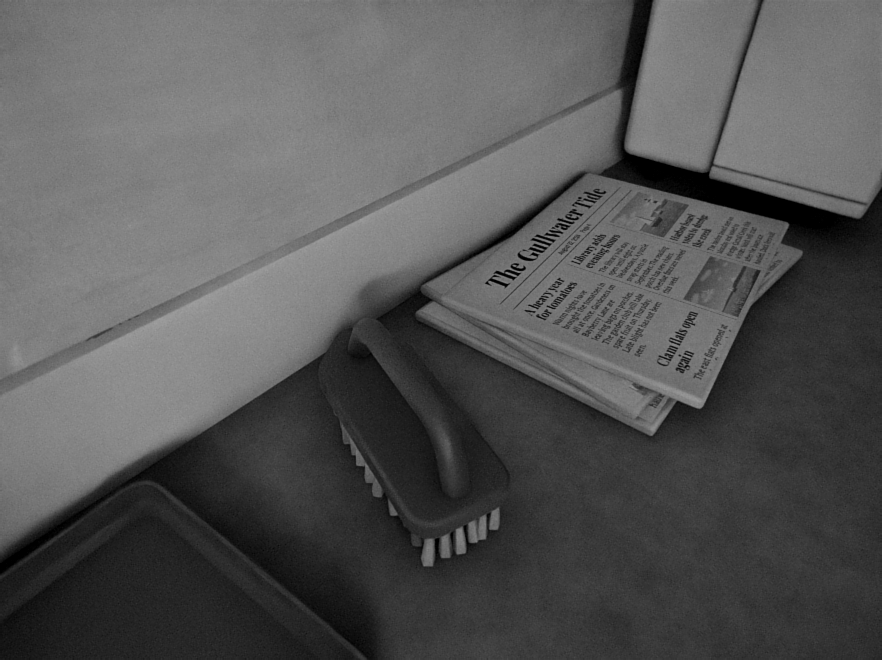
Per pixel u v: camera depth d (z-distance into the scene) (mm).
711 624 290
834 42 497
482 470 311
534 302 450
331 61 363
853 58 494
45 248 283
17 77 249
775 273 500
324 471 360
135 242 315
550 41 537
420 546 320
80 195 285
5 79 246
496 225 564
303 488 350
